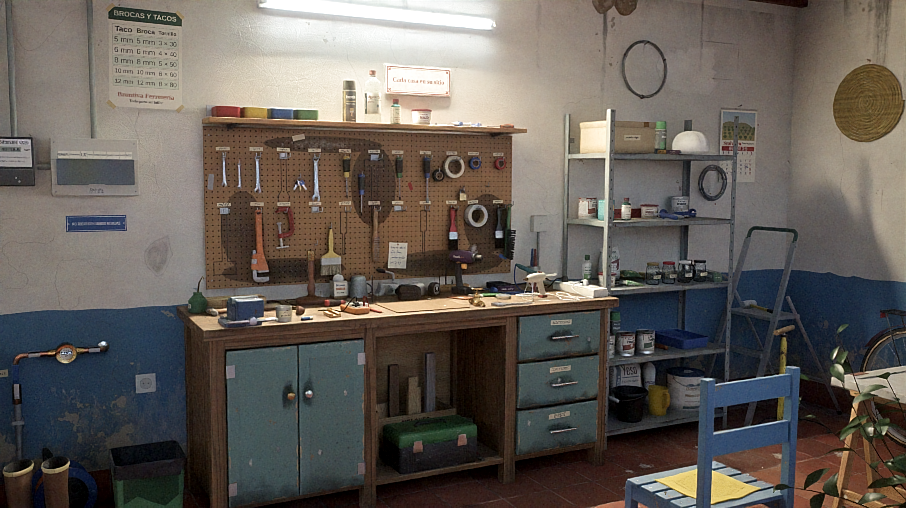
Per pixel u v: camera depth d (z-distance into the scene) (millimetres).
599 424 4153
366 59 4052
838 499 3211
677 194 5035
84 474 3377
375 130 4106
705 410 2451
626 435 4673
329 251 4004
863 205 4981
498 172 4421
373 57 4068
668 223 4490
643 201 4919
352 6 3922
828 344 5236
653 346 4601
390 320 3524
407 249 4217
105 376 3632
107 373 3635
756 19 5204
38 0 3387
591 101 4685
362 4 4018
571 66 4602
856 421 2587
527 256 4580
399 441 3681
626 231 4881
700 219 4638
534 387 3928
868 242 4960
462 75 4299
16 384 3388
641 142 4438
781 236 5477
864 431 2596
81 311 3562
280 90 3873
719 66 5098
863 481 3992
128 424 3694
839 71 5093
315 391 3426
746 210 5310
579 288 4178
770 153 5363
